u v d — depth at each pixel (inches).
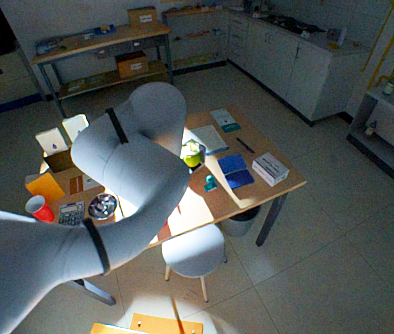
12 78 103.92
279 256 55.21
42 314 46.40
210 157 40.54
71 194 35.81
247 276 52.29
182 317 46.40
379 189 67.20
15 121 107.16
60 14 94.27
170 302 48.84
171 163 8.88
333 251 54.58
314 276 50.64
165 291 50.69
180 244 41.39
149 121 9.83
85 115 105.59
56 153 36.89
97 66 118.77
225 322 45.21
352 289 47.32
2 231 5.00
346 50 68.75
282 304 46.90
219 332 43.81
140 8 102.96
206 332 43.95
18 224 5.27
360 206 63.40
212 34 126.02
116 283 52.13
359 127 83.46
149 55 126.32
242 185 35.48
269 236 59.39
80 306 48.00
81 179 38.08
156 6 108.87
